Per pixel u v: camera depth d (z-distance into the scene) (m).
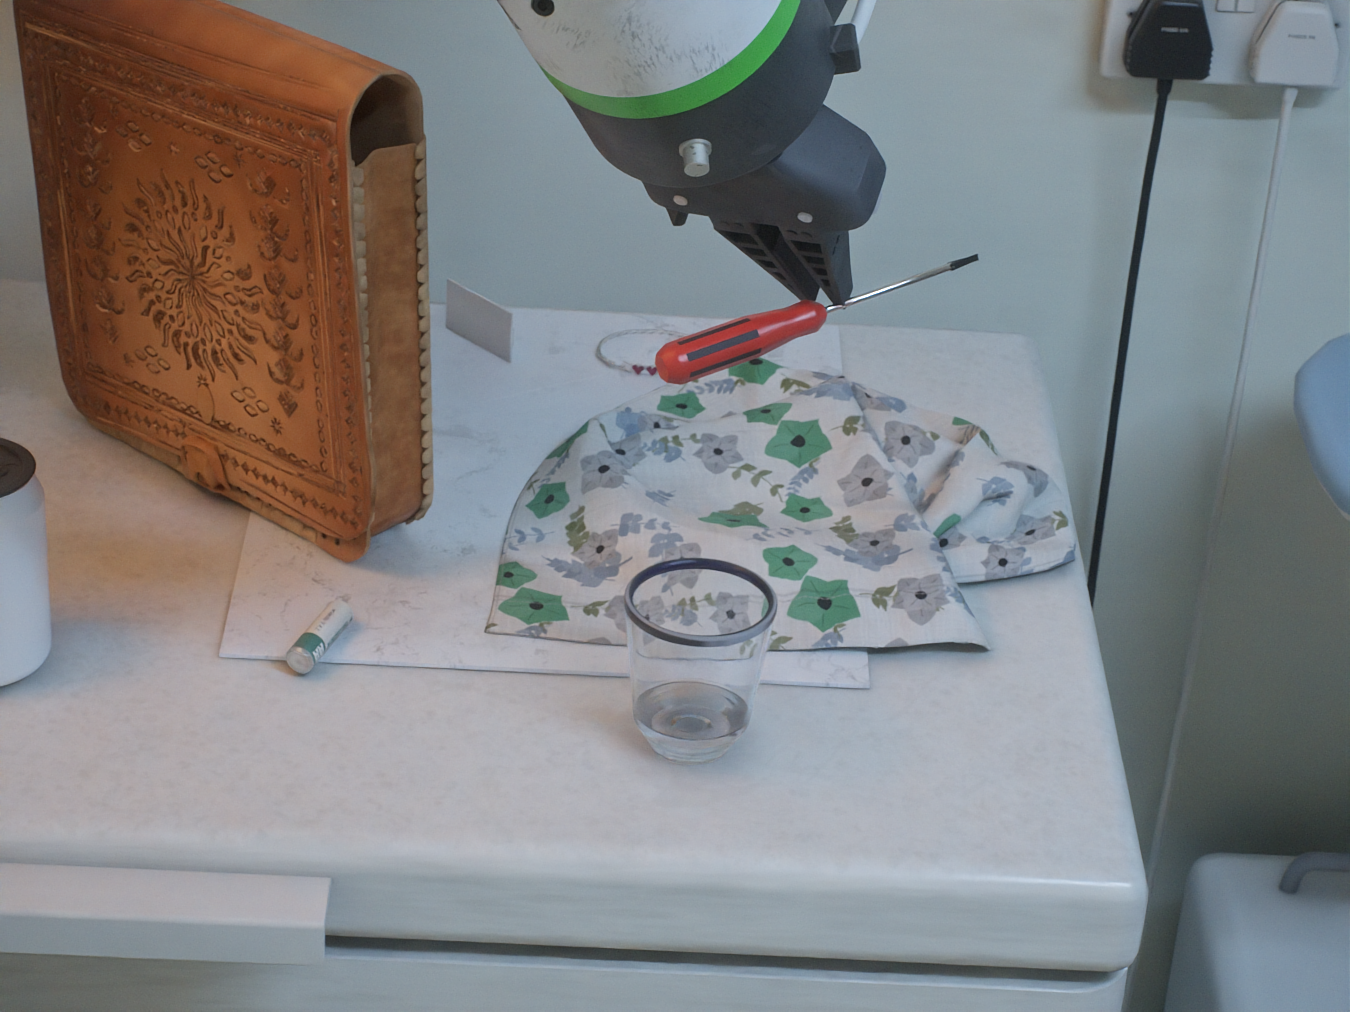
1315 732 2.190
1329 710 2.180
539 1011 1.496
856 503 1.683
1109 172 1.978
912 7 1.923
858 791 1.502
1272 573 2.125
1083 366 2.046
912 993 1.490
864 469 1.697
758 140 1.161
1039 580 1.672
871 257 2.008
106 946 1.429
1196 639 2.103
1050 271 2.012
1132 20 1.896
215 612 1.602
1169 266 2.010
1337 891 2.113
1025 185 1.982
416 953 1.485
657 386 1.820
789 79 1.150
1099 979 1.497
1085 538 2.112
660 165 1.168
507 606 1.612
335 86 1.509
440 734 1.523
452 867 1.450
